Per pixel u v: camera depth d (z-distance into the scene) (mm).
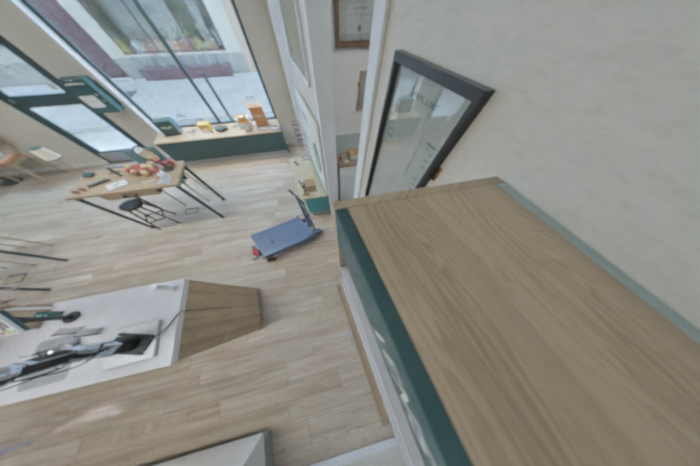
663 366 110
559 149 158
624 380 106
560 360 111
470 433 94
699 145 104
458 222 174
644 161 122
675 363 111
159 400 1349
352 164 1798
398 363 119
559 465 88
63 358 585
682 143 108
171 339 809
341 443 1225
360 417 1297
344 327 1630
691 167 108
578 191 156
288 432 1254
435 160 285
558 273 144
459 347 115
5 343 800
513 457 89
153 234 2218
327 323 1649
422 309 129
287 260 2015
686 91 102
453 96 234
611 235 146
